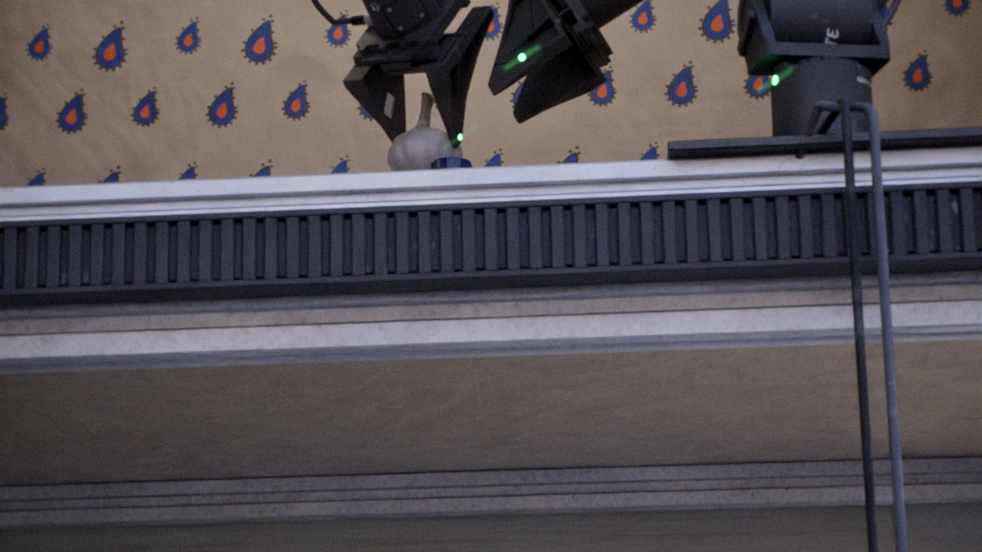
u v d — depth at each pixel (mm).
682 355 1361
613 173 1107
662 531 2039
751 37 1202
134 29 2156
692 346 1109
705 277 1066
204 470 1916
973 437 1791
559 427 1683
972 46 2068
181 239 1076
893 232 1042
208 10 2154
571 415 1618
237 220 1080
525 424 1662
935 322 1069
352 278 1061
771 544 2026
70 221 1083
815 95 1161
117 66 2148
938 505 2021
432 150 1598
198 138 2121
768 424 1689
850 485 1925
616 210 1059
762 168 1100
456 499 1954
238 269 1072
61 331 1122
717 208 1053
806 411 1621
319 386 1456
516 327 1089
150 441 1716
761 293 1091
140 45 2151
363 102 1617
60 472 1907
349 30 2134
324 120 2113
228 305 1107
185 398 1497
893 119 2057
